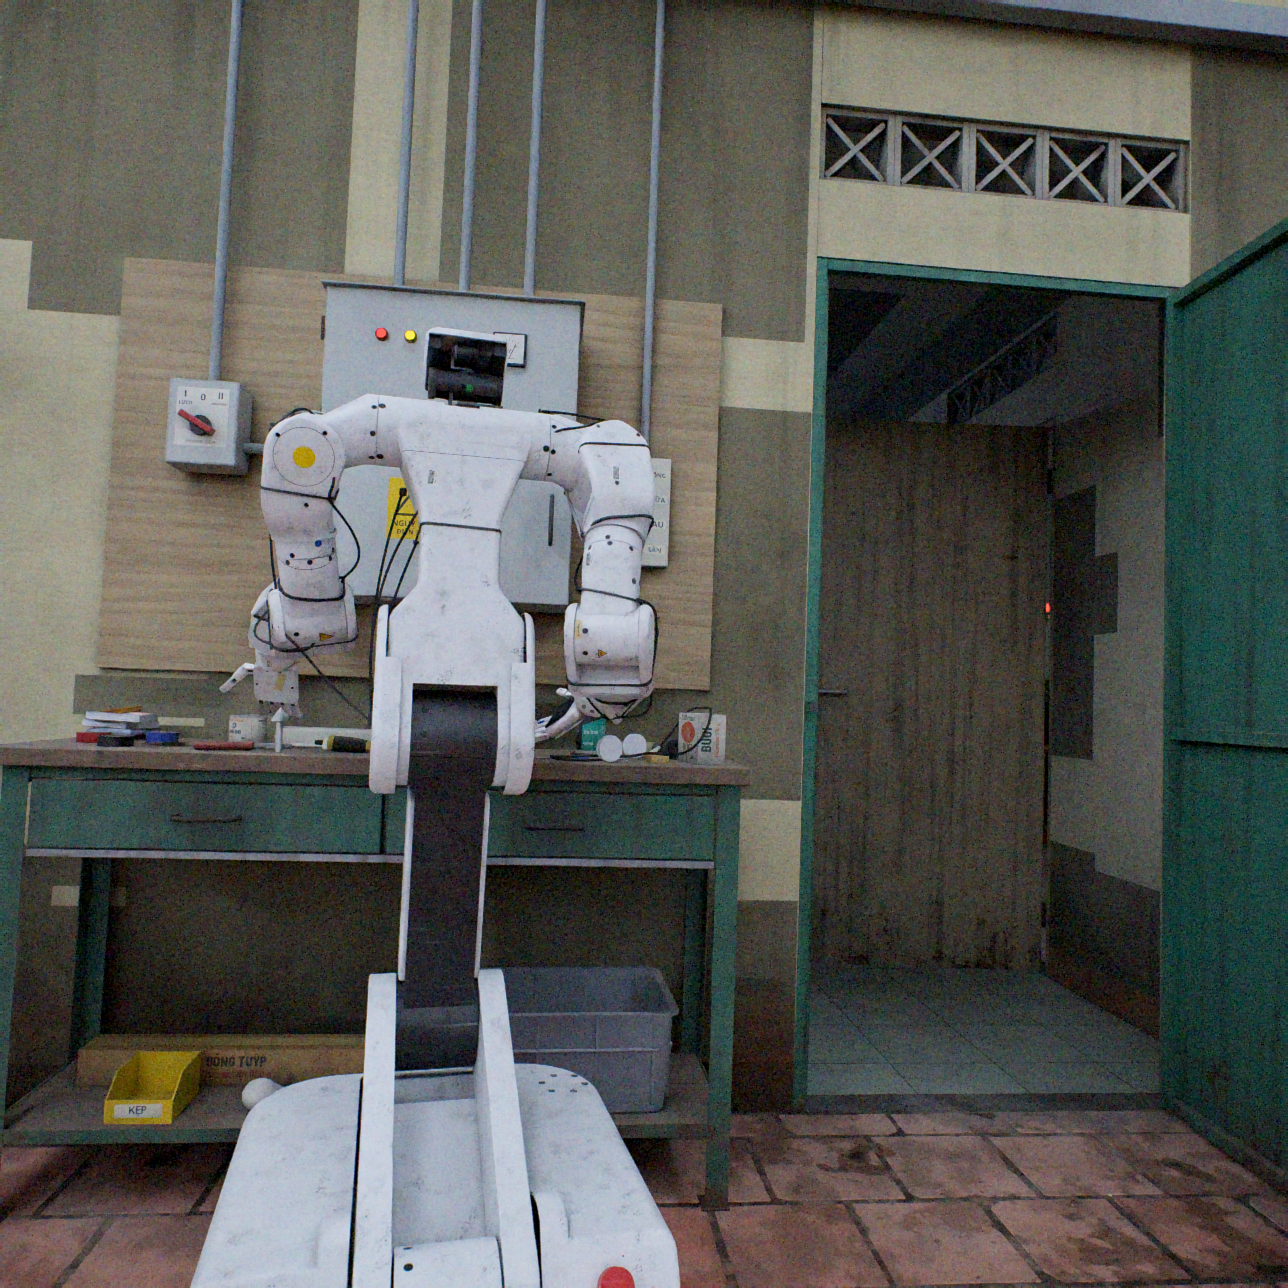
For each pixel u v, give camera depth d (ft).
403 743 4.179
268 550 7.183
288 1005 7.090
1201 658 7.595
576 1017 6.031
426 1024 4.358
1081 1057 8.851
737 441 7.666
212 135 7.354
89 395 7.162
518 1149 3.759
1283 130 8.319
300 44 7.461
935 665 11.747
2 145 7.187
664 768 6.013
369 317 6.630
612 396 7.518
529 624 4.481
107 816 5.728
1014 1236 5.828
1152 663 9.722
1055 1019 9.907
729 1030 6.050
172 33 7.362
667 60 7.766
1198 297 7.819
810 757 7.611
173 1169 6.239
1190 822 7.649
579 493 4.784
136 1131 5.665
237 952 7.071
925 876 11.605
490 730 4.286
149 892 7.028
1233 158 8.255
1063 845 11.231
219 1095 6.174
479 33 7.352
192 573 7.117
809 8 7.917
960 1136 7.137
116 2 7.329
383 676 4.199
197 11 7.390
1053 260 8.032
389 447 4.478
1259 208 8.257
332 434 4.347
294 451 4.317
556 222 7.602
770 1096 7.429
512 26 7.646
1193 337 7.863
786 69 7.869
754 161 7.800
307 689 7.219
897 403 17.364
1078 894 10.876
